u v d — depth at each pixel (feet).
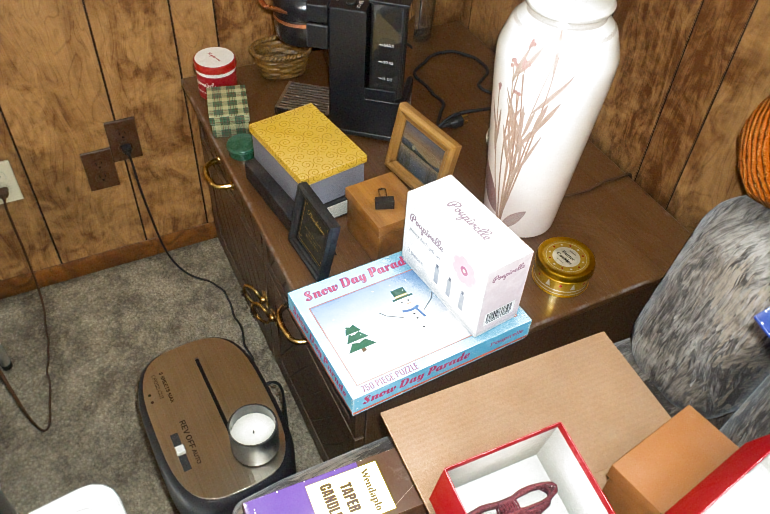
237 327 6.146
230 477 3.620
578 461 2.610
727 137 4.204
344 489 3.038
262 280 5.176
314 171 4.154
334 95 4.821
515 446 2.658
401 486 3.059
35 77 5.107
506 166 4.041
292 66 5.401
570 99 3.587
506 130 3.878
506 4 5.769
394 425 2.990
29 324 6.068
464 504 2.766
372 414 3.935
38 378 5.706
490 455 2.610
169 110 5.758
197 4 5.278
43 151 5.511
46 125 5.382
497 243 3.446
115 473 5.191
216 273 6.557
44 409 5.520
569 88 3.538
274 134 4.377
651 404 3.133
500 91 3.776
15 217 5.783
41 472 5.171
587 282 4.104
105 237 6.312
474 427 3.006
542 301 4.071
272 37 5.490
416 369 3.521
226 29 5.512
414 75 5.580
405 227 3.842
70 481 5.133
